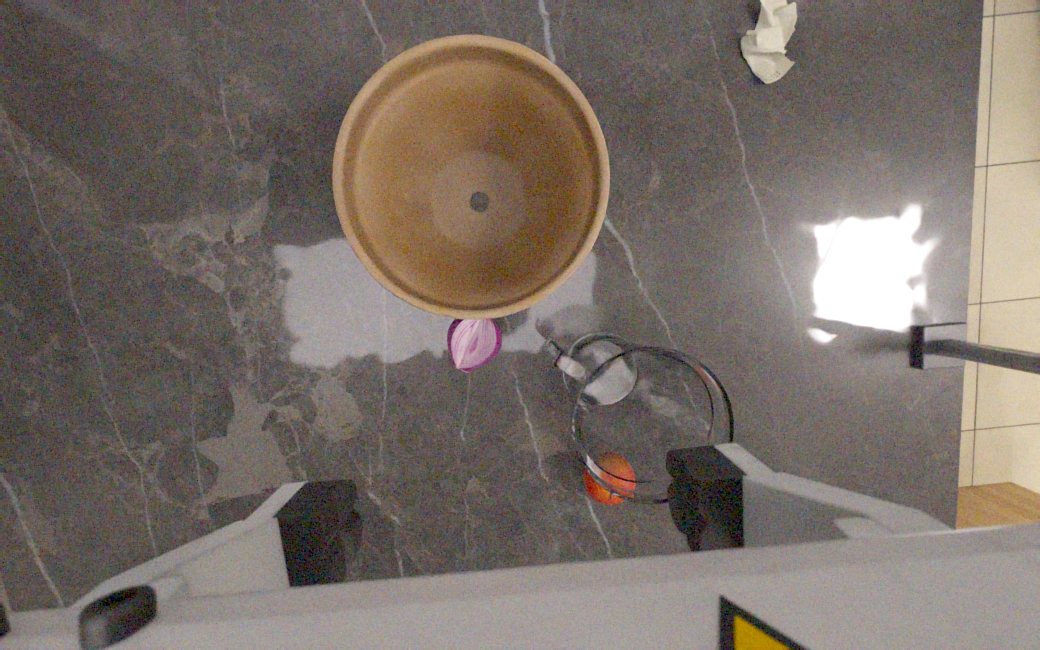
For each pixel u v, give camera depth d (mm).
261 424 614
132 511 631
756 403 613
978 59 551
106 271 583
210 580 72
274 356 600
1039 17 1358
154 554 641
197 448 618
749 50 537
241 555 76
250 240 578
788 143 564
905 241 582
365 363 602
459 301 495
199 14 540
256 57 547
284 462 622
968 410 1534
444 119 513
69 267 582
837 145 565
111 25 541
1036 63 1376
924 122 562
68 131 558
